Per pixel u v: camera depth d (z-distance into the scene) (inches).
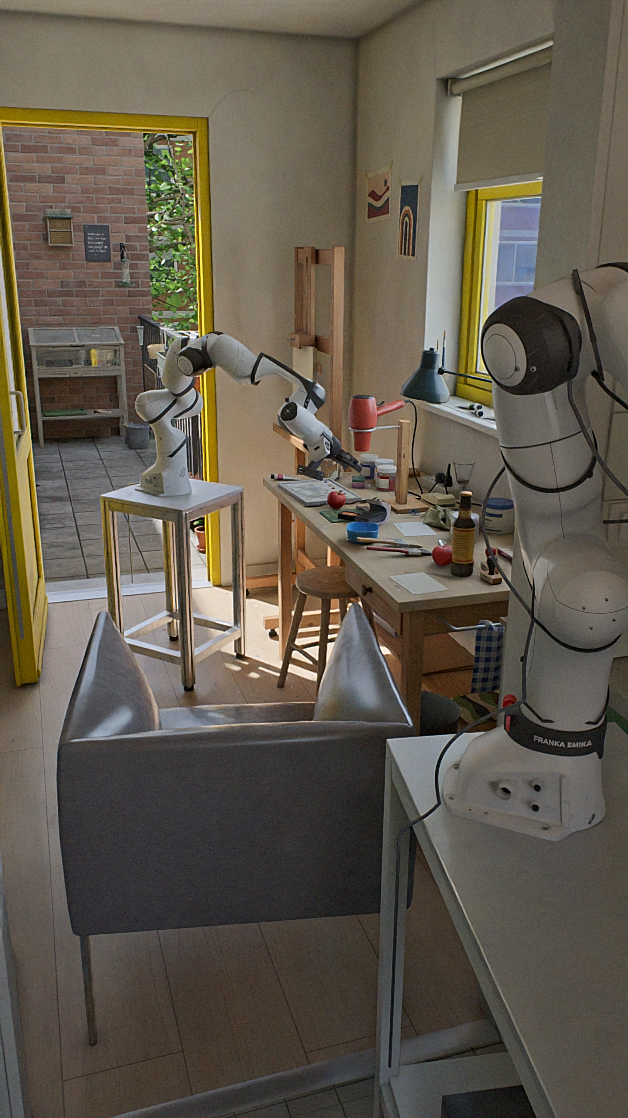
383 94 148.87
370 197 158.06
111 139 297.13
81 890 70.62
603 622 41.55
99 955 86.16
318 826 71.15
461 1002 81.15
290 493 130.71
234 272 162.91
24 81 144.18
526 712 47.90
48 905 92.65
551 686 46.09
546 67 110.30
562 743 46.62
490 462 125.18
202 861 70.92
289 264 165.43
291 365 171.25
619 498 61.67
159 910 72.03
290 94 156.72
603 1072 33.76
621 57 52.67
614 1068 33.93
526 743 47.58
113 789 68.23
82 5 137.45
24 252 299.48
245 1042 76.87
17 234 297.24
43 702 133.95
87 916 71.47
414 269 143.37
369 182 157.89
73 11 140.99
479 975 40.23
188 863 70.83
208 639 156.07
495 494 124.63
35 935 88.61
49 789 112.46
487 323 38.40
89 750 67.38
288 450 176.19
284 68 155.17
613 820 48.70
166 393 131.94
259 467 175.45
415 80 137.03
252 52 152.91
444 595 93.19
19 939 88.08
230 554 179.09
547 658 45.50
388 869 58.07
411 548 105.68
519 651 68.17
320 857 72.09
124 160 300.21
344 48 157.12
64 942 87.74
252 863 71.55
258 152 157.99
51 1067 74.40
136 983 82.93
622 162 54.66
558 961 39.00
